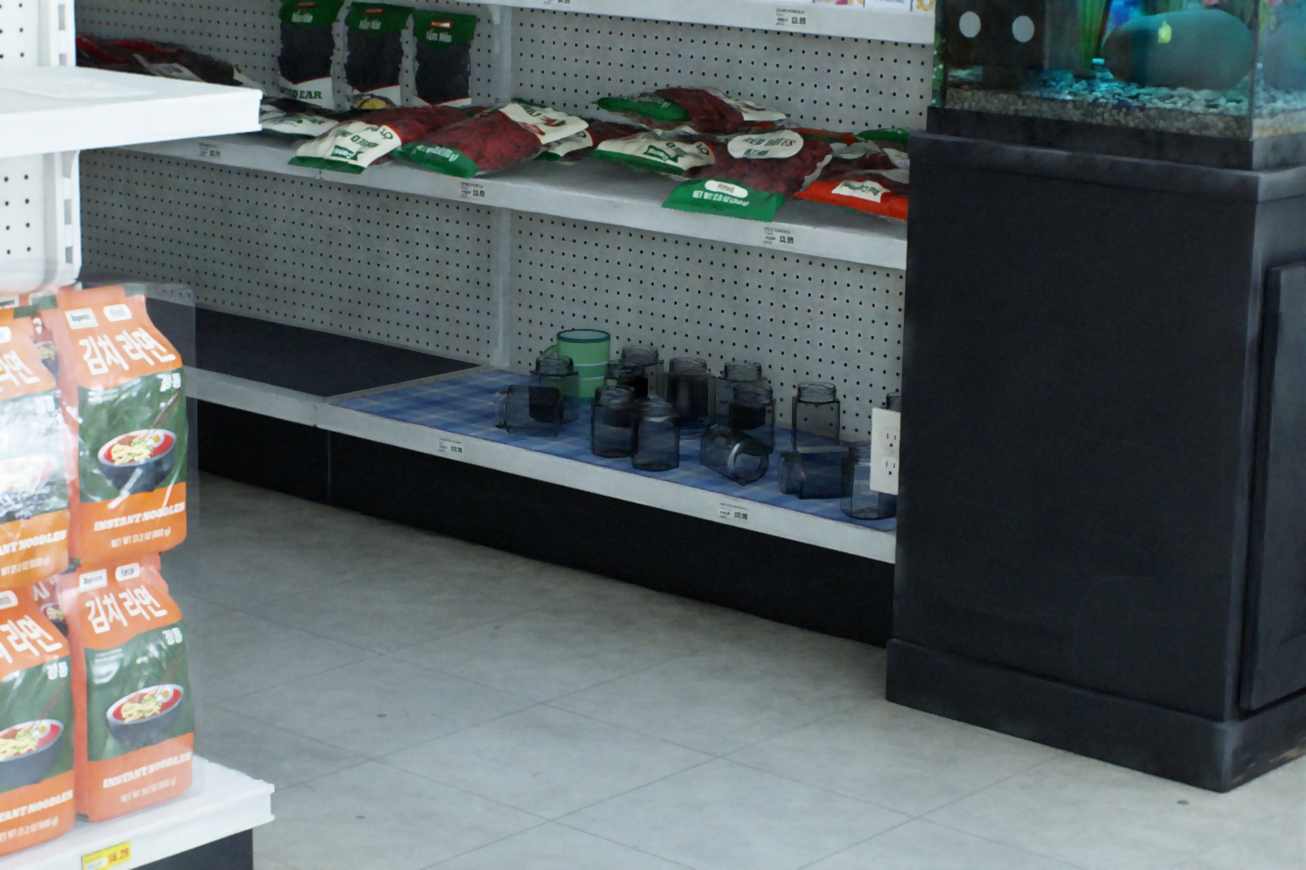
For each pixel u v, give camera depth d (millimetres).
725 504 4127
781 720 3716
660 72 4661
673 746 3610
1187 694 3497
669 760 3559
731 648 4016
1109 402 3505
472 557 4456
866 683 3872
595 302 4839
